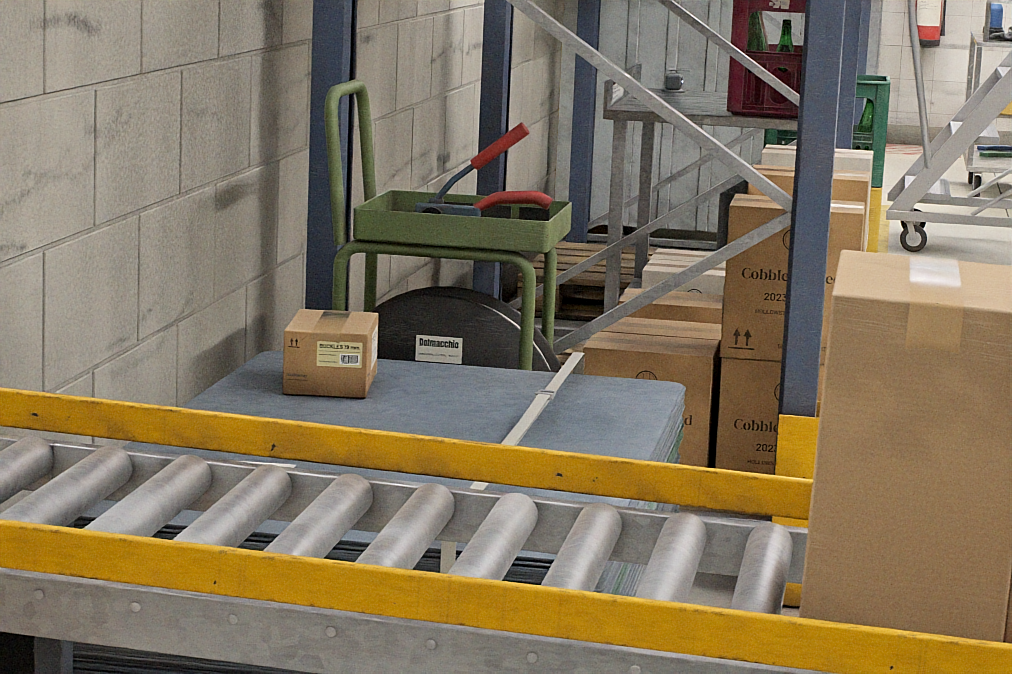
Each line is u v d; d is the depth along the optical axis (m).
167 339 4.147
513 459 2.542
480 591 2.047
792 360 4.526
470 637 2.070
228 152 4.440
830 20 4.391
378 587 2.063
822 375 4.700
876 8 8.545
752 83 6.508
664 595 2.196
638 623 2.027
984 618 2.082
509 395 3.828
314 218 4.644
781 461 4.532
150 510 2.384
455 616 2.056
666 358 4.750
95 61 3.665
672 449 3.795
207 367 4.409
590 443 3.515
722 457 4.768
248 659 2.112
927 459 2.063
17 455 2.534
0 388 2.639
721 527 2.494
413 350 4.322
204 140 4.279
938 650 1.983
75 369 3.681
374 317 3.881
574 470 2.532
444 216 4.165
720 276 5.782
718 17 8.669
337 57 4.574
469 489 2.551
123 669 3.022
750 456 4.757
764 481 2.497
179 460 2.555
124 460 2.578
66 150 3.567
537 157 8.337
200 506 2.597
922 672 1.989
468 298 4.389
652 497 2.522
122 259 3.868
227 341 4.531
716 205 8.809
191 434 2.604
